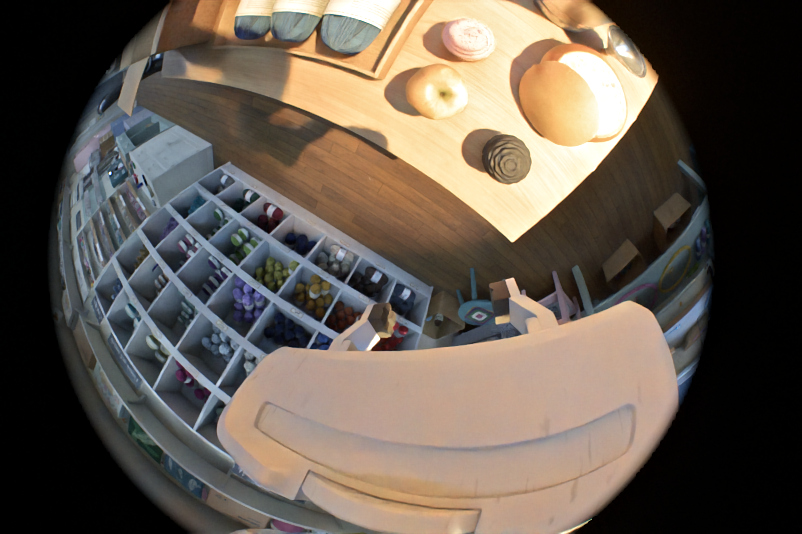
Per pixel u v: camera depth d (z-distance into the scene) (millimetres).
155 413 455
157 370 623
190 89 862
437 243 1323
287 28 114
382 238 1465
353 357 84
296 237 1661
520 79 138
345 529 435
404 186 1124
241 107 992
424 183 1068
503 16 78
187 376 625
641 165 340
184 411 526
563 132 131
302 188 1384
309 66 202
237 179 1364
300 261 1251
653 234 459
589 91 70
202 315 816
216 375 842
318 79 217
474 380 52
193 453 458
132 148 763
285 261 1373
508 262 1203
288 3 78
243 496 385
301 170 1272
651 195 366
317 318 1354
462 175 263
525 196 242
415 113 224
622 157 417
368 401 61
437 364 64
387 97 218
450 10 99
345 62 172
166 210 949
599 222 721
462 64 155
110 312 397
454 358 63
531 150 195
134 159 751
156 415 452
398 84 200
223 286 944
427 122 228
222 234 1123
